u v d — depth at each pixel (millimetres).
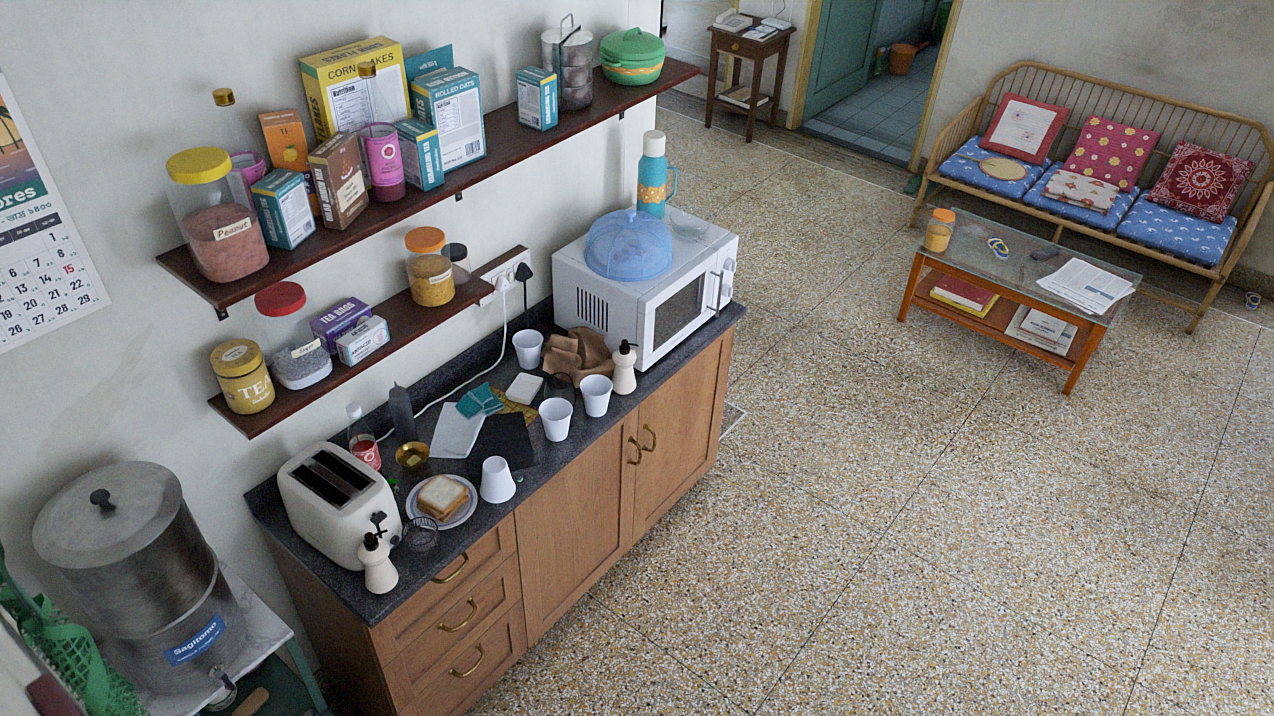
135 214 1463
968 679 2634
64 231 1377
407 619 1963
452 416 2257
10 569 1569
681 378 2603
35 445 1503
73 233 1390
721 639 2721
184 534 1533
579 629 2736
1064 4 4238
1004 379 3745
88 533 1432
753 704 2555
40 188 1320
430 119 1704
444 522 1968
